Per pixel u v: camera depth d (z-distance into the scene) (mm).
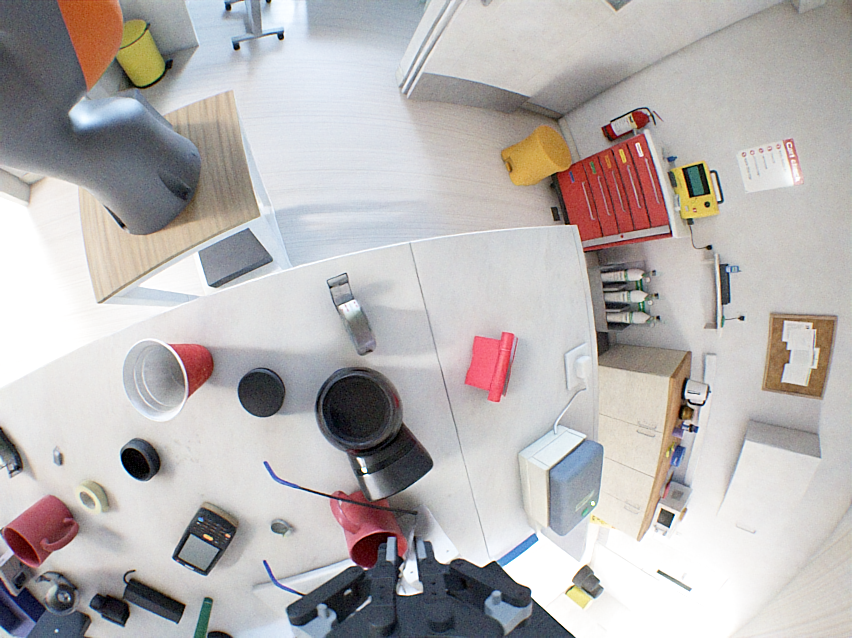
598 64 1117
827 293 522
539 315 480
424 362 386
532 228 464
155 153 222
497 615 81
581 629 2080
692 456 1586
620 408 1840
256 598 265
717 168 982
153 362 180
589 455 405
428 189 1471
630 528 1803
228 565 251
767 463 818
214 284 853
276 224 1021
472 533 455
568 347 525
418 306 377
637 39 785
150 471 194
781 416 867
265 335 291
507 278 442
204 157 351
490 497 464
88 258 245
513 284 449
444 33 818
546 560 2396
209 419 258
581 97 1577
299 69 1028
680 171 1029
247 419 282
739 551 994
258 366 288
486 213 1654
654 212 1177
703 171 898
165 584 186
